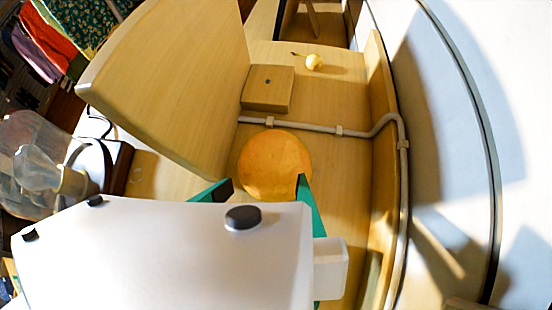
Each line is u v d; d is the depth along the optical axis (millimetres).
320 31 458
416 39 129
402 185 136
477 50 57
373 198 182
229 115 195
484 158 60
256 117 231
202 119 140
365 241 172
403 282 106
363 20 295
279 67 233
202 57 121
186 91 112
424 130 126
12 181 938
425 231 103
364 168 200
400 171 146
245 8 1759
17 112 807
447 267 68
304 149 166
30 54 393
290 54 267
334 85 242
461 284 51
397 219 132
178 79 100
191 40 102
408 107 154
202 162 150
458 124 84
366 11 272
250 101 216
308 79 247
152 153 224
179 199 201
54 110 1626
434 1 86
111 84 55
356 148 209
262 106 220
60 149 1321
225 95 176
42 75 578
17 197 1019
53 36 427
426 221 105
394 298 102
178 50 93
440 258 78
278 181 150
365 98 232
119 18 578
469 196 68
